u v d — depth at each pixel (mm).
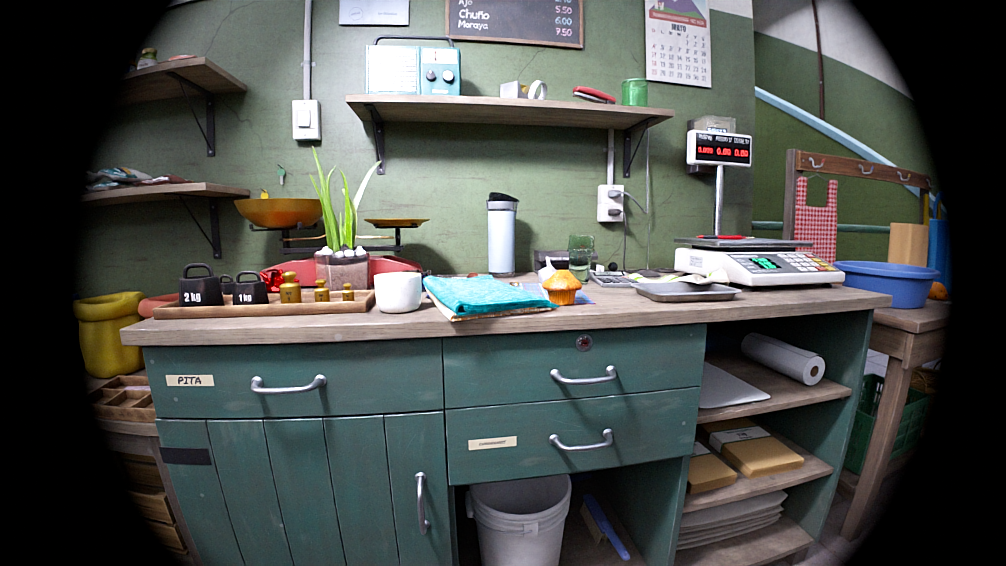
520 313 684
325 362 634
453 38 1127
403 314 685
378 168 1157
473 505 898
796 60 7395
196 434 612
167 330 567
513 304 663
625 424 748
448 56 998
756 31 8406
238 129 1074
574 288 733
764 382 977
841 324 934
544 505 1045
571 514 1164
